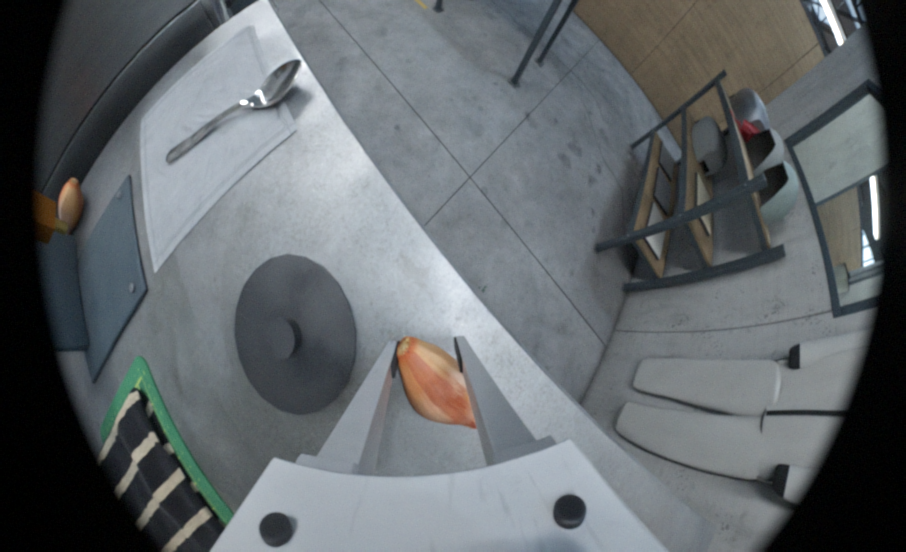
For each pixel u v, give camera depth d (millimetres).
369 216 177
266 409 104
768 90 1024
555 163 1472
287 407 104
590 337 1134
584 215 1401
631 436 569
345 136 193
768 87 1013
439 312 167
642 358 858
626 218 1514
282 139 174
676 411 481
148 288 87
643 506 124
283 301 127
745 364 332
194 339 97
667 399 587
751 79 1162
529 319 1089
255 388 100
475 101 1459
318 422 115
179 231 116
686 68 1770
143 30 101
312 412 109
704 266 774
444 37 1603
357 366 139
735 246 674
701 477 247
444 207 1170
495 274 1124
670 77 1980
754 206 476
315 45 1293
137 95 130
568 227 1335
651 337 894
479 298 180
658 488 135
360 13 1490
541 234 1268
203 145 146
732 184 862
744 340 410
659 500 127
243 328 111
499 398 79
